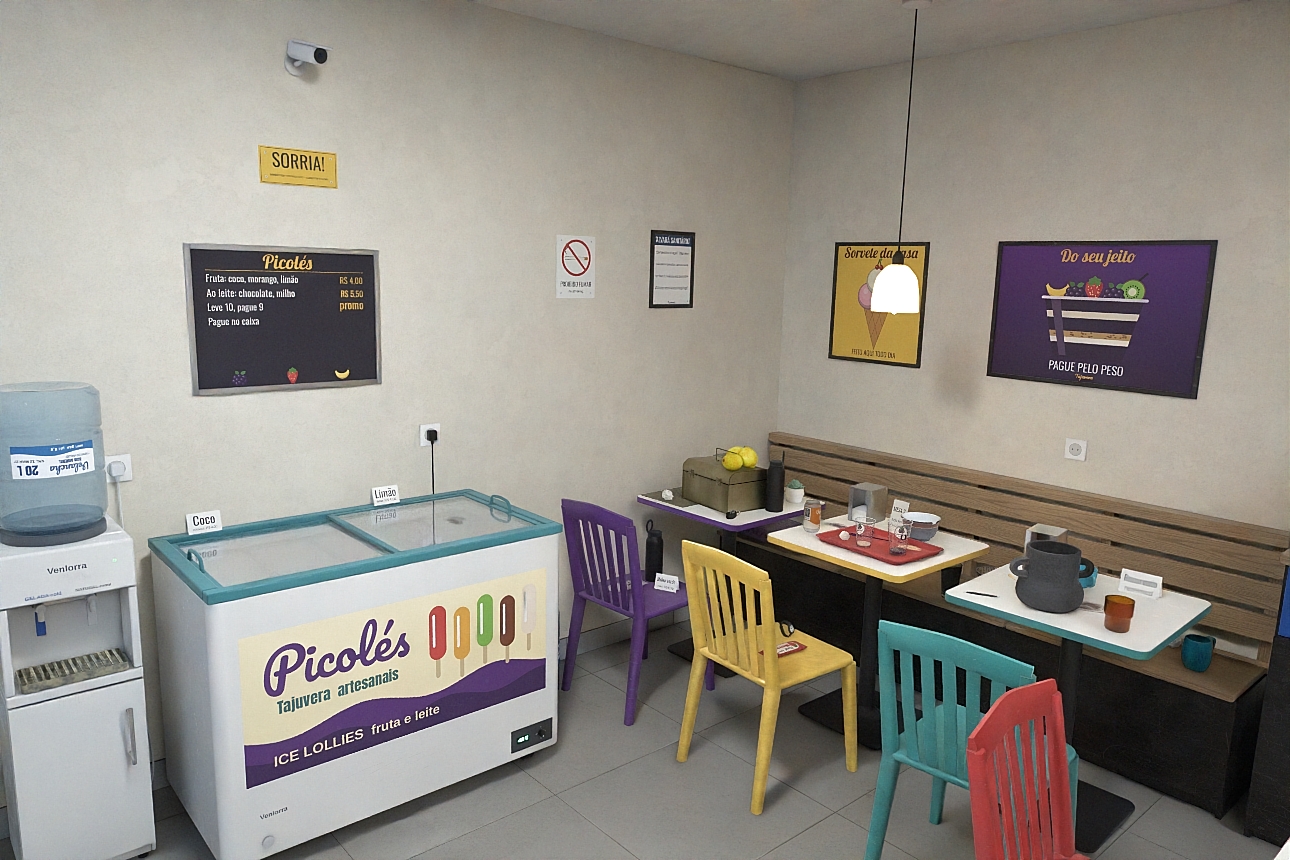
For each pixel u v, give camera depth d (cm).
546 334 376.3
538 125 358.8
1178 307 331.0
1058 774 209.2
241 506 304.8
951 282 398.7
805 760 329.0
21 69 248.2
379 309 325.3
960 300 396.3
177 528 292.4
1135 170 337.9
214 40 278.4
